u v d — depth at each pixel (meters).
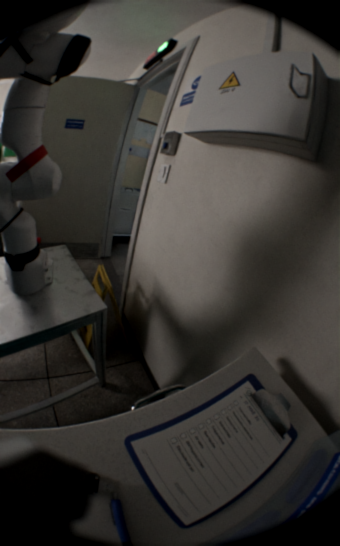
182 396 0.199
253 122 0.238
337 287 0.220
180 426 0.158
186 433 0.150
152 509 0.051
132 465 0.104
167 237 0.732
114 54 0.684
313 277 0.267
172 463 0.112
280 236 0.328
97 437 0.125
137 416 0.162
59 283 0.514
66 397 0.641
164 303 0.790
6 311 0.349
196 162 0.533
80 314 0.442
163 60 0.564
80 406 0.717
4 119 0.144
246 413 0.180
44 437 0.098
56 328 0.389
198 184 0.540
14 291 0.405
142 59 0.806
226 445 0.136
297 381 0.274
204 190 0.520
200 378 0.587
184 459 0.118
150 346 0.964
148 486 0.081
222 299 0.494
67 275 0.559
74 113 0.984
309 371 0.253
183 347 0.678
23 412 0.462
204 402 0.195
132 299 1.158
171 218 0.696
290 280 0.314
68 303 0.460
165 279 0.769
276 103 0.176
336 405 0.164
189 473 0.101
